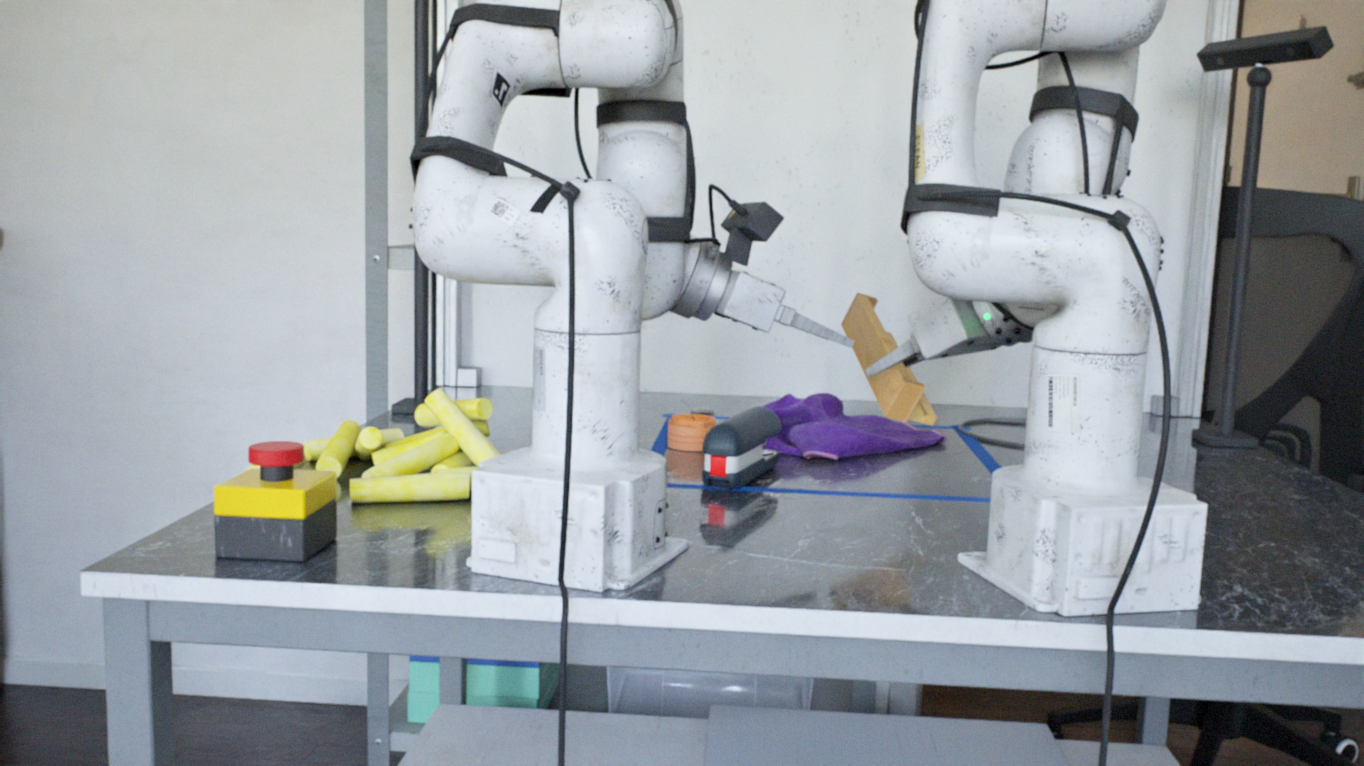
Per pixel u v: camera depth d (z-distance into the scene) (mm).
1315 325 1713
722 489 1161
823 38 1689
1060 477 861
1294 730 2015
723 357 1760
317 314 2259
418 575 863
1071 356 848
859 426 1511
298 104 2208
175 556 890
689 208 1077
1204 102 1644
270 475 900
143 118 2232
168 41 2209
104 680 2383
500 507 858
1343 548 1019
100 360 2303
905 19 1681
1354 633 803
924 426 1550
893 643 826
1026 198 817
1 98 2247
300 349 2271
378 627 849
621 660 840
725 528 1019
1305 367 1717
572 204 840
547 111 1726
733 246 1176
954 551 971
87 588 849
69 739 2166
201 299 2272
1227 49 1458
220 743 2169
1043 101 990
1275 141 3288
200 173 2239
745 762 1336
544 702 2026
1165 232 1697
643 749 1680
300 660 2358
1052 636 807
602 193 865
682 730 1746
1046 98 988
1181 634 801
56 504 2350
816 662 831
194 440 2311
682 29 1065
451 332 1748
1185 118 1674
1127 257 831
